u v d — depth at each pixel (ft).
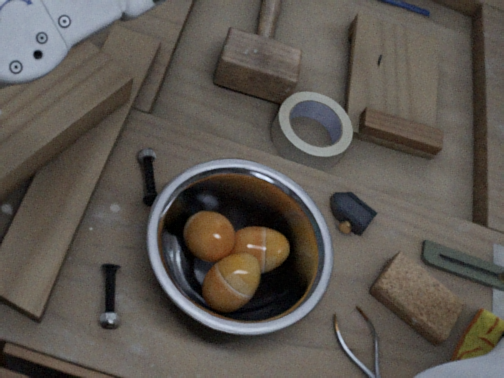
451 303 2.599
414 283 2.599
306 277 2.394
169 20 3.081
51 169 2.447
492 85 3.489
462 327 2.668
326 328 2.505
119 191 2.561
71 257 2.372
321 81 3.346
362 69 3.320
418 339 2.585
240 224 2.600
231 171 2.468
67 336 2.223
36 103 2.400
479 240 2.922
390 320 2.595
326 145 3.144
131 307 2.341
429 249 2.783
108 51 2.800
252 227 2.462
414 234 2.839
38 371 2.255
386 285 2.560
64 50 1.358
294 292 2.389
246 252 2.392
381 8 3.780
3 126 2.314
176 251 2.443
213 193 2.510
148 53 2.852
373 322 2.571
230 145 2.812
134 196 2.568
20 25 1.302
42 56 1.339
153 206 2.292
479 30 3.791
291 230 2.529
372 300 2.620
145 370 2.239
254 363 2.359
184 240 2.386
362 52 3.365
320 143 3.140
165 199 2.315
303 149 2.932
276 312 2.301
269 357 2.386
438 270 2.778
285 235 2.550
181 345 2.320
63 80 2.484
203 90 3.112
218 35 3.317
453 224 2.926
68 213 2.377
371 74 3.322
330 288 2.597
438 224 2.902
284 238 2.471
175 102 3.033
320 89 3.316
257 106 3.150
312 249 2.434
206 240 2.294
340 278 2.631
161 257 2.210
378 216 2.834
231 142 2.821
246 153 2.813
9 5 1.286
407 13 3.826
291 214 2.514
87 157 2.514
